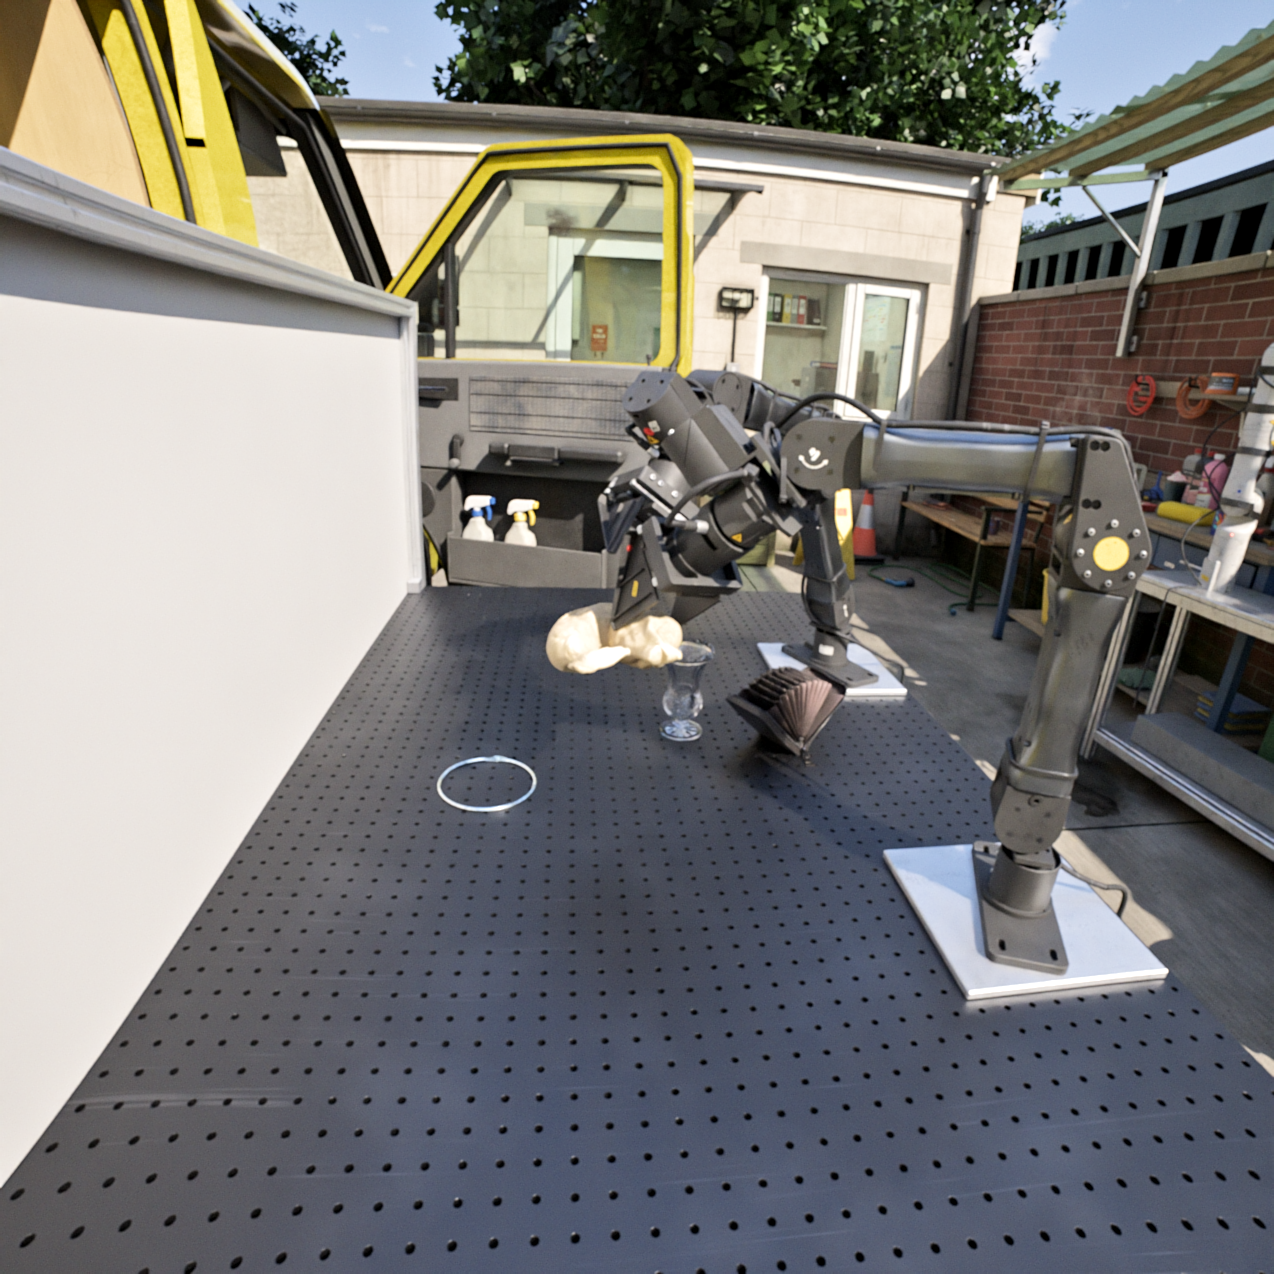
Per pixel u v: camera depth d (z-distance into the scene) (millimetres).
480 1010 579
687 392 810
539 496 2337
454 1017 570
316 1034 542
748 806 888
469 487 2399
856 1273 404
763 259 4609
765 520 641
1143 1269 414
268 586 837
